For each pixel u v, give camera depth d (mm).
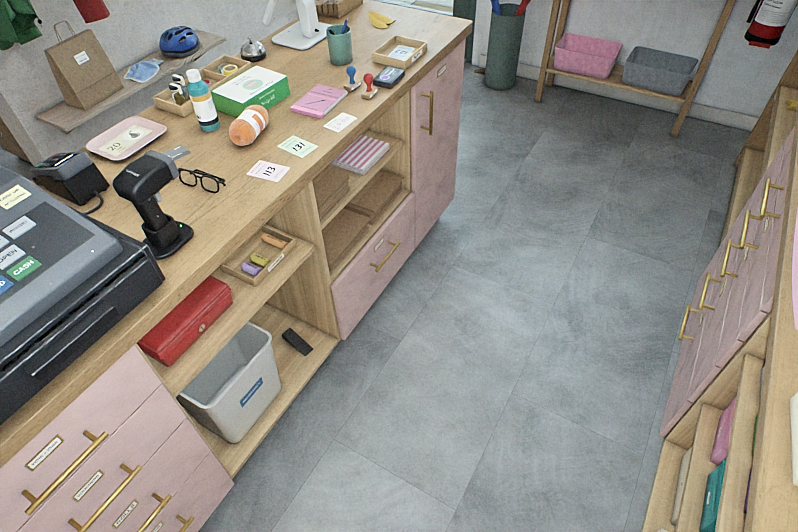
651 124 3004
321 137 1389
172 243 1109
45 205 962
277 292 1928
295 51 1738
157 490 1256
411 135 1829
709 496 1230
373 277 1953
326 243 1745
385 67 1604
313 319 1922
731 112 2916
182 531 1344
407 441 1761
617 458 1701
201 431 1692
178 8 2874
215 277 1488
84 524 1028
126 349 984
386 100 1516
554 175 2711
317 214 1477
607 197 2581
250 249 1553
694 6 2688
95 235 946
